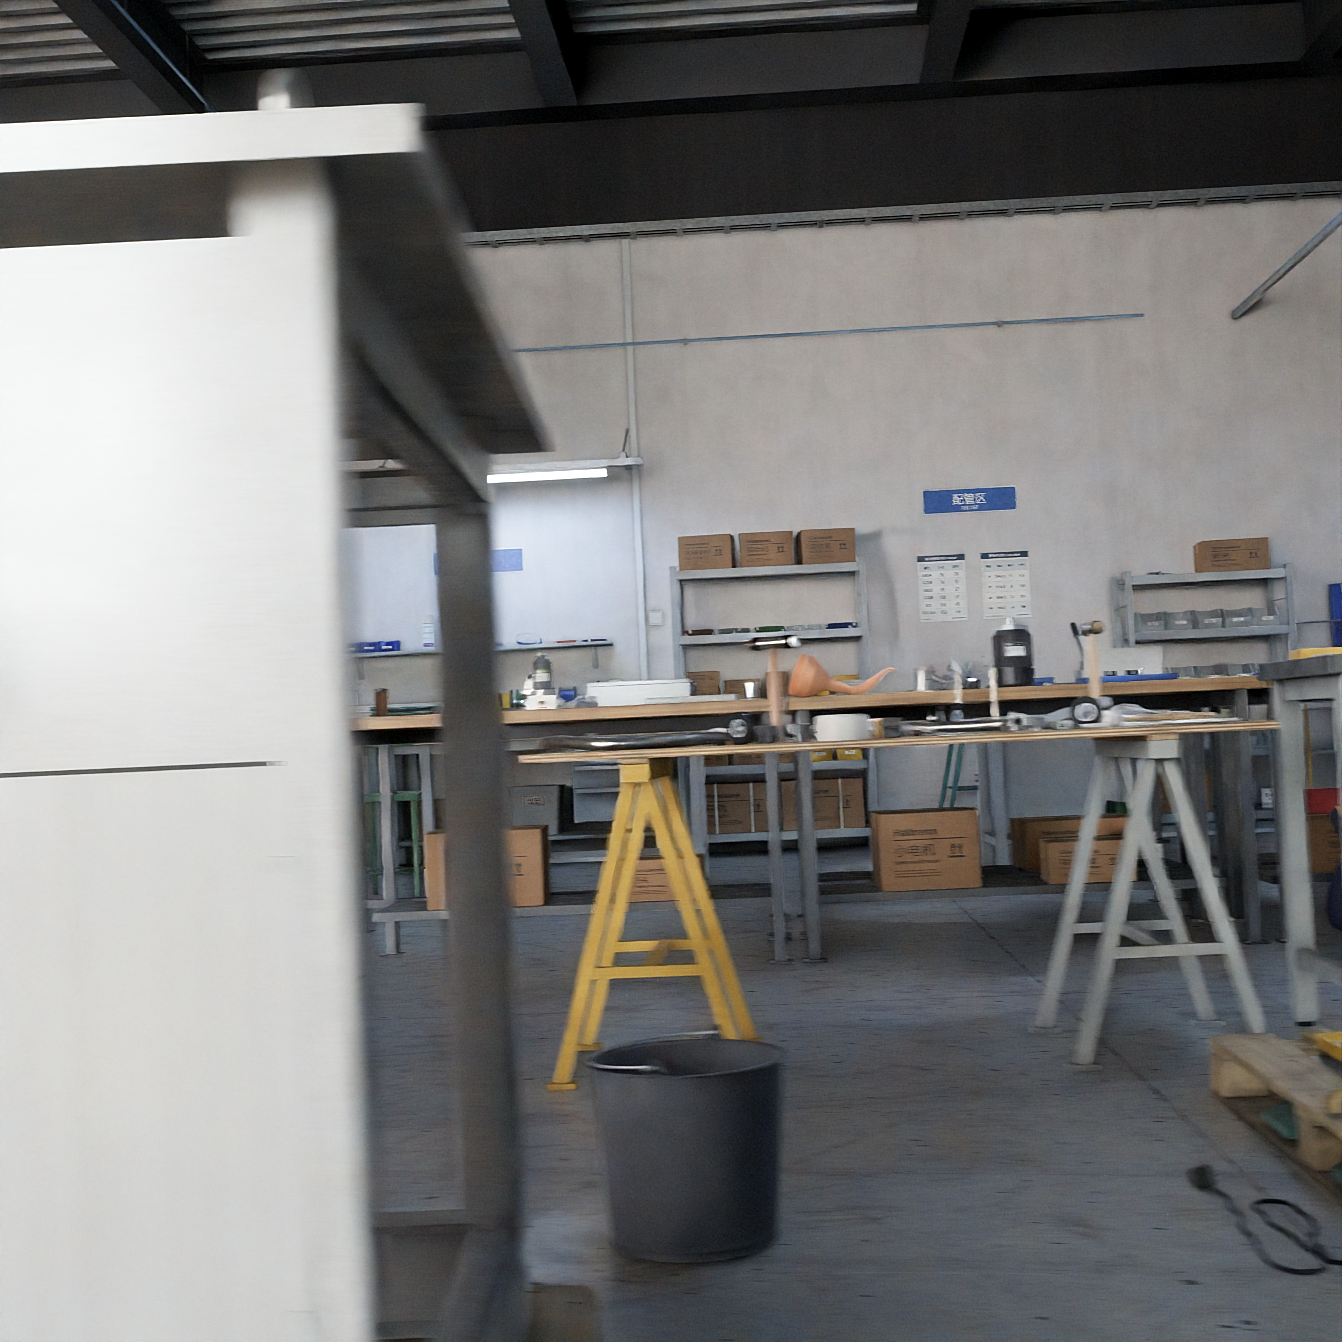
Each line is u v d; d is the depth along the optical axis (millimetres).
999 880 6038
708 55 11042
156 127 947
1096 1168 2848
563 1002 4948
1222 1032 4001
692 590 11061
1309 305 10923
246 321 997
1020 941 5835
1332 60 10718
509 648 10908
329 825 985
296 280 998
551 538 11124
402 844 10420
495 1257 1659
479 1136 1818
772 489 11060
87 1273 972
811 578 10985
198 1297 971
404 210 1131
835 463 11045
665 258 11160
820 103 11100
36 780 984
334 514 994
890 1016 4449
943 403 11024
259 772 984
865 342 11067
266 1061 977
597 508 11116
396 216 1143
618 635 11075
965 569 10972
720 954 4159
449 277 1298
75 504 993
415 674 11135
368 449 1952
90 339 997
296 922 981
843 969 5361
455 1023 1849
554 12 10556
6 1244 973
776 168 11146
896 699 5536
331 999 980
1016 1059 3803
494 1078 1802
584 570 11104
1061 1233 2497
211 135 947
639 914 7324
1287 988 4582
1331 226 8970
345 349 1113
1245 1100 3219
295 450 994
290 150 946
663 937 6443
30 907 981
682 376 11122
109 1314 971
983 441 11000
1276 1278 2248
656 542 11086
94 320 998
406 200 1110
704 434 11099
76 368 996
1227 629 10401
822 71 10998
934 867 5820
